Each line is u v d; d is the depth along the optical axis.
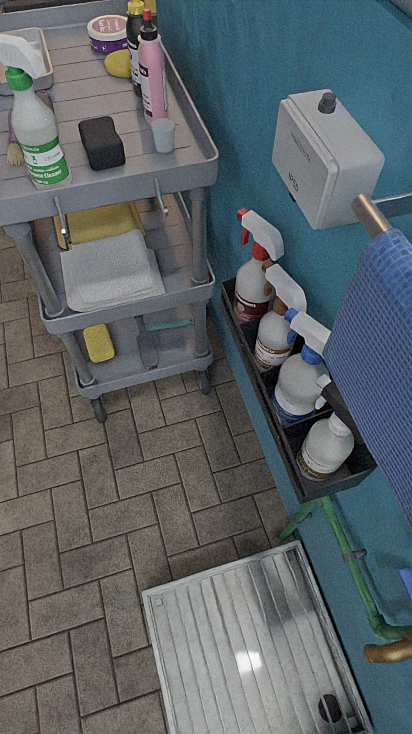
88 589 1.251
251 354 0.854
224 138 1.039
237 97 0.894
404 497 0.438
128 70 1.022
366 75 0.498
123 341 1.475
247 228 0.786
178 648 1.169
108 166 0.856
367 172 0.512
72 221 1.247
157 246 1.228
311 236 0.732
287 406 0.793
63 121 0.945
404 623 0.754
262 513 1.359
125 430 1.496
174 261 1.200
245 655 1.161
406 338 0.366
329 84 0.573
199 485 1.402
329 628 1.130
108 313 1.077
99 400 1.446
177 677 1.136
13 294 1.795
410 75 0.435
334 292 0.703
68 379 1.596
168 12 1.235
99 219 1.253
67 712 1.108
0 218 0.780
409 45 0.427
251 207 0.978
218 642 1.176
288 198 0.781
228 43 0.868
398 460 0.431
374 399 0.444
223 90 0.963
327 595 1.155
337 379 0.514
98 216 1.260
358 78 0.513
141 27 0.812
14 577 1.266
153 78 0.850
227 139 1.020
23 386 1.581
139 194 0.823
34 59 0.656
